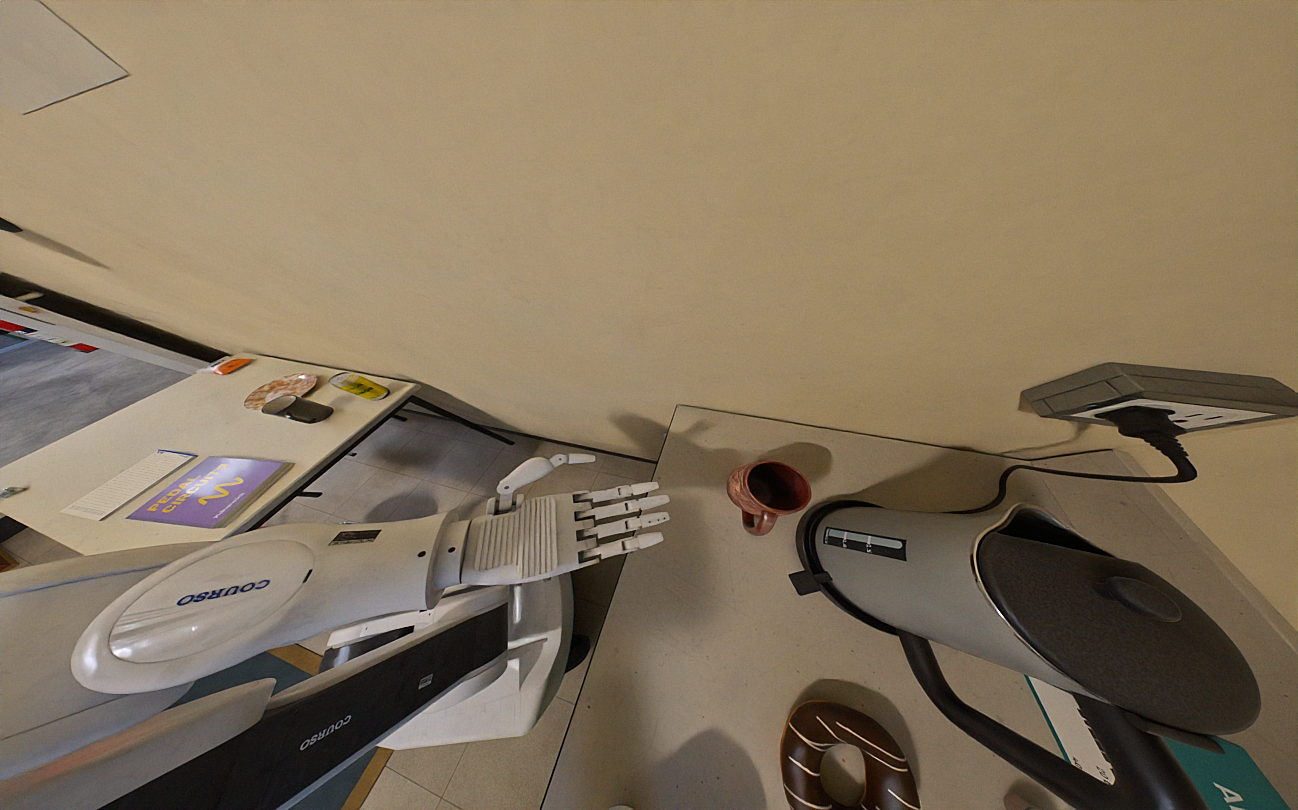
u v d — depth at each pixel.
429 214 0.250
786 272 0.222
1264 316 0.174
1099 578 0.160
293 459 0.663
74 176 0.315
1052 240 0.163
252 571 0.126
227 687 0.862
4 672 0.097
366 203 0.255
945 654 0.278
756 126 0.147
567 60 0.140
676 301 0.281
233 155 0.239
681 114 0.149
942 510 0.370
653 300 0.287
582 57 0.138
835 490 0.396
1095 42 0.104
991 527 0.189
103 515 0.583
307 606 0.125
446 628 0.505
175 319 0.835
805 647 0.286
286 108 0.193
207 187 0.283
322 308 0.503
